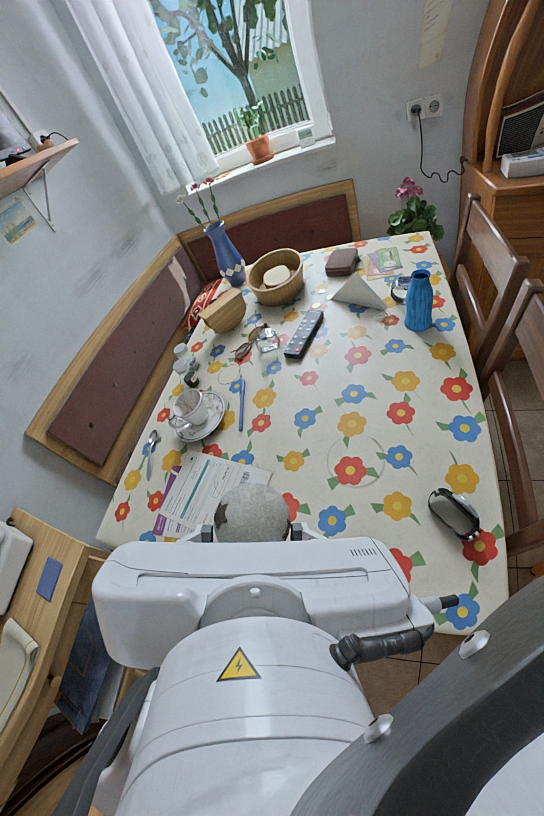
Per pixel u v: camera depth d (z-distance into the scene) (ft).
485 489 1.187
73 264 3.068
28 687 1.297
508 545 1.254
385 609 0.429
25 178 2.110
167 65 2.465
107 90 2.928
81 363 3.152
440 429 1.439
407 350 1.821
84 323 3.274
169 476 1.920
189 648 0.287
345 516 1.371
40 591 1.712
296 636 0.291
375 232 4.050
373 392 1.731
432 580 1.070
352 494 1.422
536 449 3.146
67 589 1.671
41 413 2.700
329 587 0.482
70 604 1.671
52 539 1.978
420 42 2.134
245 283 3.186
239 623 0.304
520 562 2.562
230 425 1.996
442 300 1.967
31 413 2.682
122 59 2.352
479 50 2.016
